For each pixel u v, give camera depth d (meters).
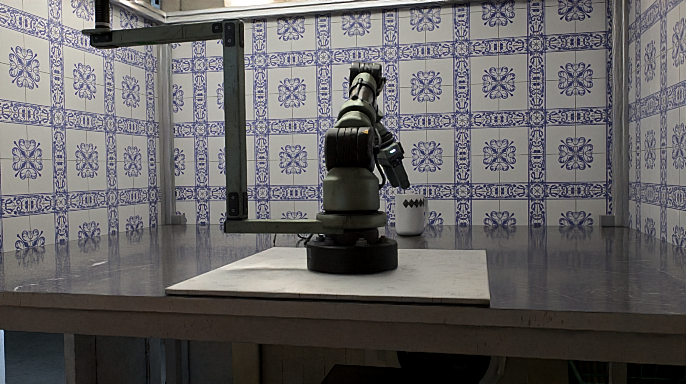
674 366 2.594
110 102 1.877
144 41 1.127
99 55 1.825
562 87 1.881
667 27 1.428
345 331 0.840
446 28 1.956
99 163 1.820
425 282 0.918
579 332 0.770
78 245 1.567
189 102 2.172
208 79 2.152
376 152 1.069
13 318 0.965
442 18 1.957
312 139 2.071
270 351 2.505
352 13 2.024
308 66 2.066
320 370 2.459
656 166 1.526
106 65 1.859
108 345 1.986
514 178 1.923
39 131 1.572
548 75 1.889
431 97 1.974
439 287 0.877
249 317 0.872
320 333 0.849
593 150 1.867
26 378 3.184
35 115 1.559
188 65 2.167
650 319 0.741
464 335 0.803
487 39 1.927
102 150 1.835
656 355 0.750
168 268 1.159
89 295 0.920
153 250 1.438
